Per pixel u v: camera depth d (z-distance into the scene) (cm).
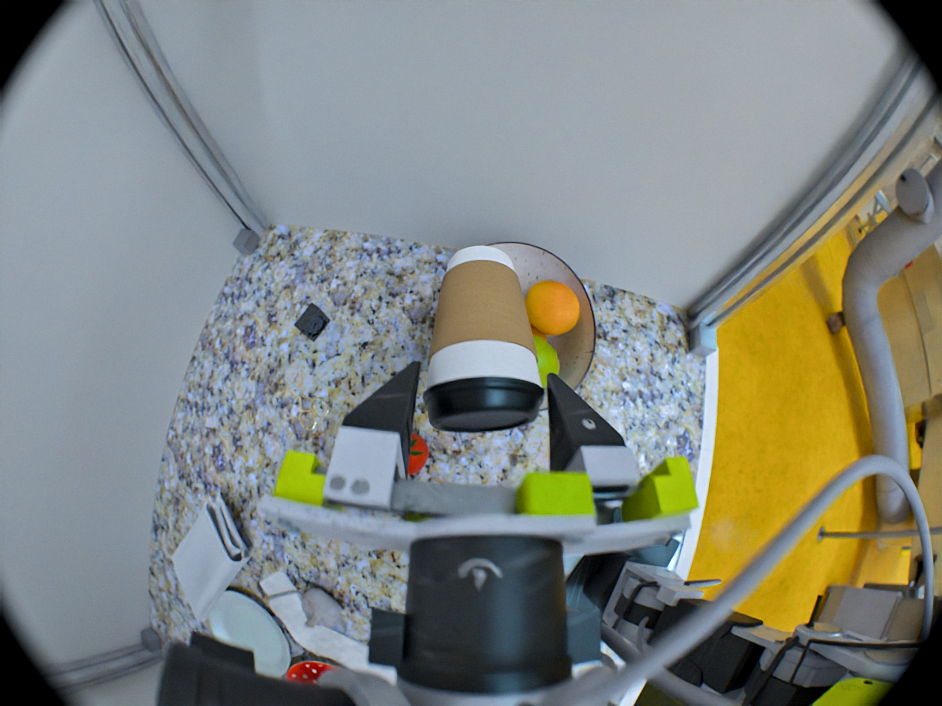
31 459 13.4
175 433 44.4
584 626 7.8
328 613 32.8
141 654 21.5
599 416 15.0
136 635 24.2
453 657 6.3
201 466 42.7
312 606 32.8
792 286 143.1
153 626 29.5
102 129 16.6
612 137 27.5
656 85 20.1
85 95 10.6
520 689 5.4
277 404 46.4
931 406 62.0
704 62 15.7
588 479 10.2
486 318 17.3
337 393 47.0
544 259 42.2
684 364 47.5
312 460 11.6
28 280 12.7
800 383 123.0
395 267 53.7
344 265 54.2
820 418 115.5
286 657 31.0
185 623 31.7
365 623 35.7
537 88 24.8
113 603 22.1
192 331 48.4
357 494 10.0
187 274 44.0
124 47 11.3
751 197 26.0
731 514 105.4
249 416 45.7
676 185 29.8
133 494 34.5
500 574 7.9
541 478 10.1
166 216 35.4
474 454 44.0
